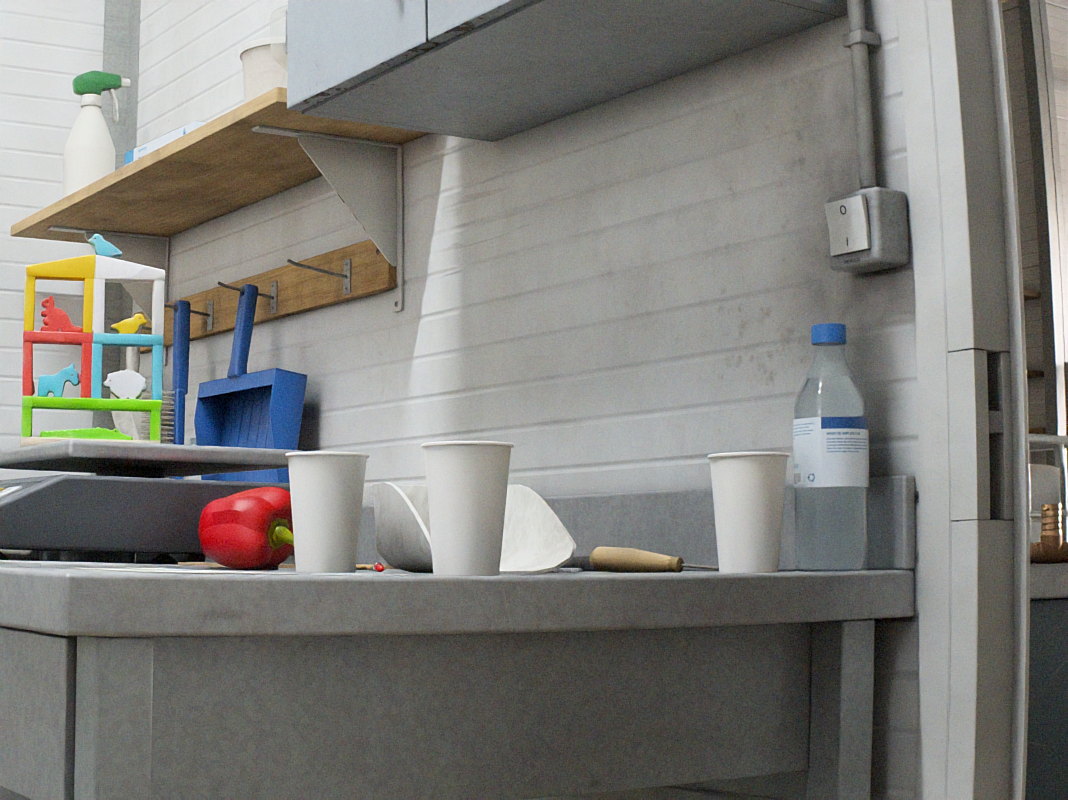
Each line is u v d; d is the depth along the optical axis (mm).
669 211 1727
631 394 1762
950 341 1358
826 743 1360
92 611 1077
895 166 1435
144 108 3073
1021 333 1343
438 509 1273
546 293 1917
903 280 1418
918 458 1385
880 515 1402
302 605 1137
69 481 1558
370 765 1210
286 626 1130
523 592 1208
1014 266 1355
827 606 1327
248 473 2462
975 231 1352
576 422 1848
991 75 1387
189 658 1164
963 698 1305
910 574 1371
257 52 2285
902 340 1414
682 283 1699
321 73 1850
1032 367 5899
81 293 3071
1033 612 1473
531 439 1921
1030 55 5916
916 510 1382
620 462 1770
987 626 1307
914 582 1373
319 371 2398
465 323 2066
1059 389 5724
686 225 1699
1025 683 1301
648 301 1747
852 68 1458
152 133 3029
